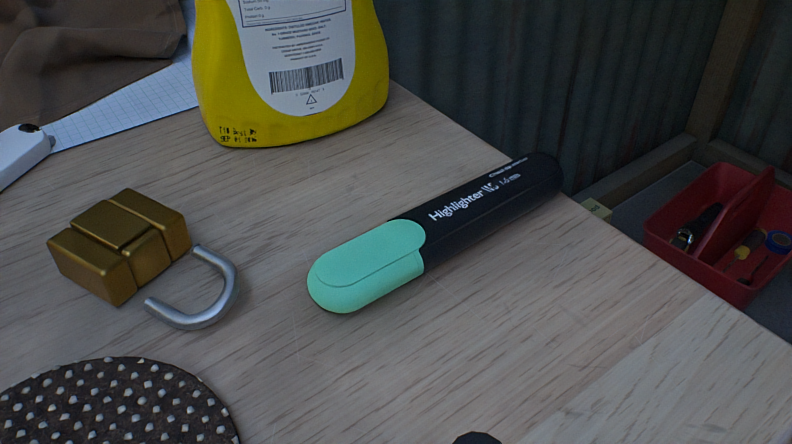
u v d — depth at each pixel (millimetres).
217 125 316
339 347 237
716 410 217
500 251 273
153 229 255
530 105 1287
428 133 338
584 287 258
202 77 302
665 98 1617
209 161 321
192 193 303
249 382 226
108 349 237
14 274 265
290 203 297
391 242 253
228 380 227
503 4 1096
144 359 227
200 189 305
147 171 316
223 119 314
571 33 1239
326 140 334
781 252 1503
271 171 315
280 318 247
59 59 365
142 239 251
